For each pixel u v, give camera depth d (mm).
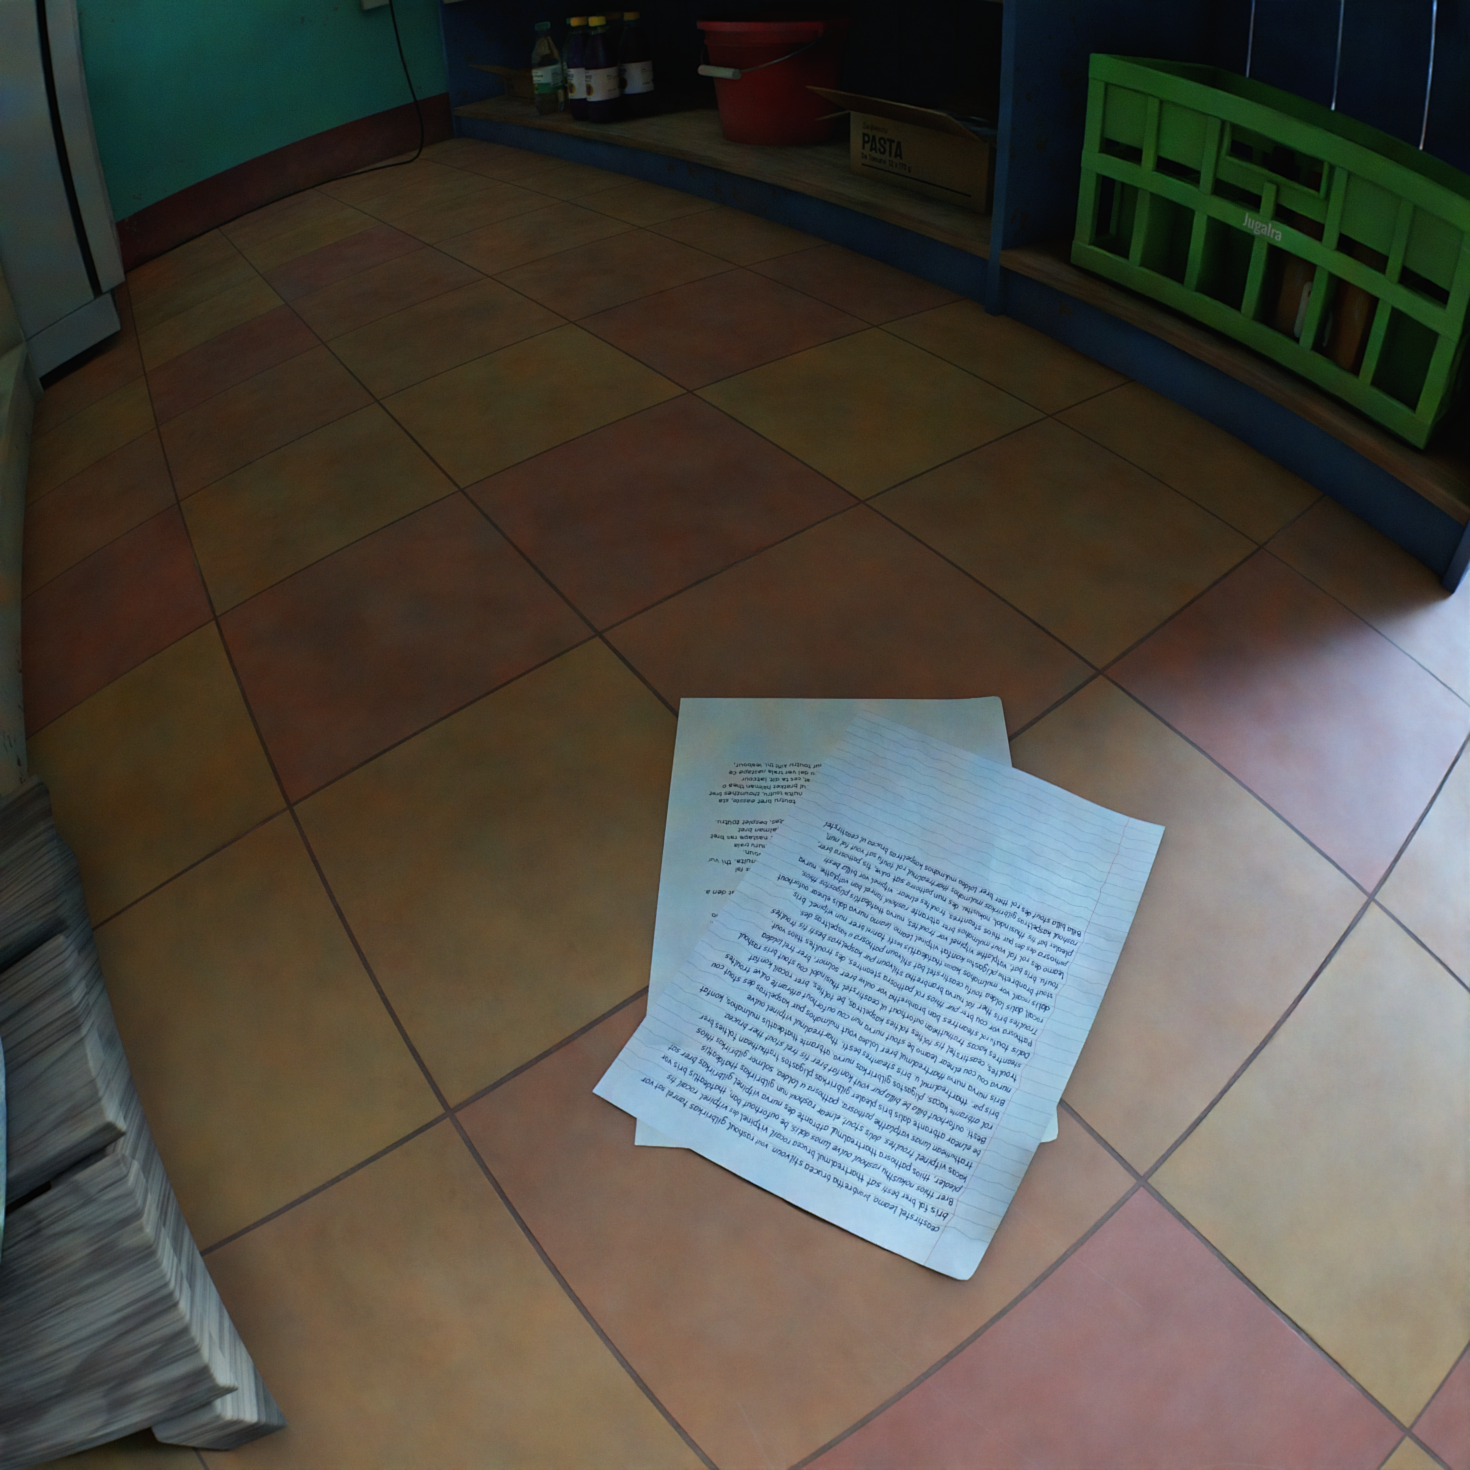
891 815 563
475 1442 328
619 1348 367
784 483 790
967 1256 388
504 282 1148
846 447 826
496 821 569
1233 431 851
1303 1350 330
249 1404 300
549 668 654
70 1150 332
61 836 563
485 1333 368
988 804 565
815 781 582
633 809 573
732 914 523
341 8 1486
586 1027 480
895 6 1278
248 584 739
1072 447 828
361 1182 418
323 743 615
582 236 1256
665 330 1005
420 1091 454
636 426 862
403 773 596
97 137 1305
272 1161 421
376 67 1661
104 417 1032
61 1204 308
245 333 1147
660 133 1397
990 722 606
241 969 499
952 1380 350
